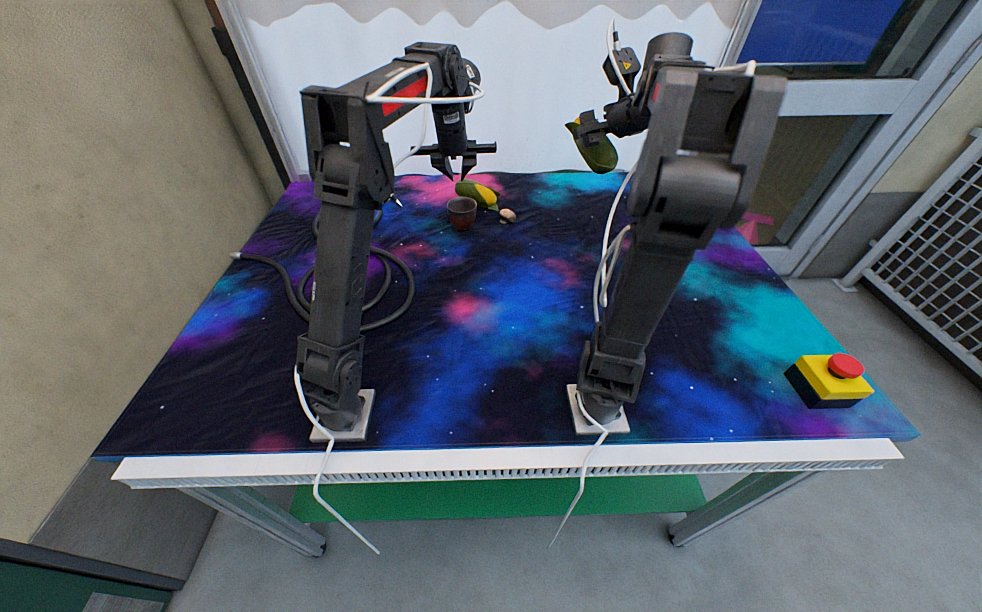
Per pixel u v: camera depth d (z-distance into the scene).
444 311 0.734
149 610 1.018
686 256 0.338
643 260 0.353
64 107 0.824
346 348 0.477
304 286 0.780
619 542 1.188
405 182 1.118
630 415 0.572
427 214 0.989
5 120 0.720
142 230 1.008
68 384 0.818
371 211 0.459
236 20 0.836
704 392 0.600
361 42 0.902
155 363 1.038
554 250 0.872
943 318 1.684
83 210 0.858
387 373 0.631
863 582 1.110
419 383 0.616
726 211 0.293
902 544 1.178
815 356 0.585
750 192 0.285
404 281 0.798
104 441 0.549
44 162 0.783
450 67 0.540
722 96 0.286
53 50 0.805
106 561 0.886
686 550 1.171
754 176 0.282
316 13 0.869
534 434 0.552
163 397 0.601
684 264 0.344
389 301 0.755
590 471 0.539
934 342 1.719
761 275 0.803
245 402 0.593
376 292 0.774
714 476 1.329
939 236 1.691
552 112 1.032
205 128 1.253
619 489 1.086
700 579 1.118
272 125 1.007
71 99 0.839
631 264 0.366
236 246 1.398
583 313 0.727
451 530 1.215
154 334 1.037
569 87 0.991
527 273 0.814
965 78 1.357
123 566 0.933
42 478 0.766
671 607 1.072
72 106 0.840
